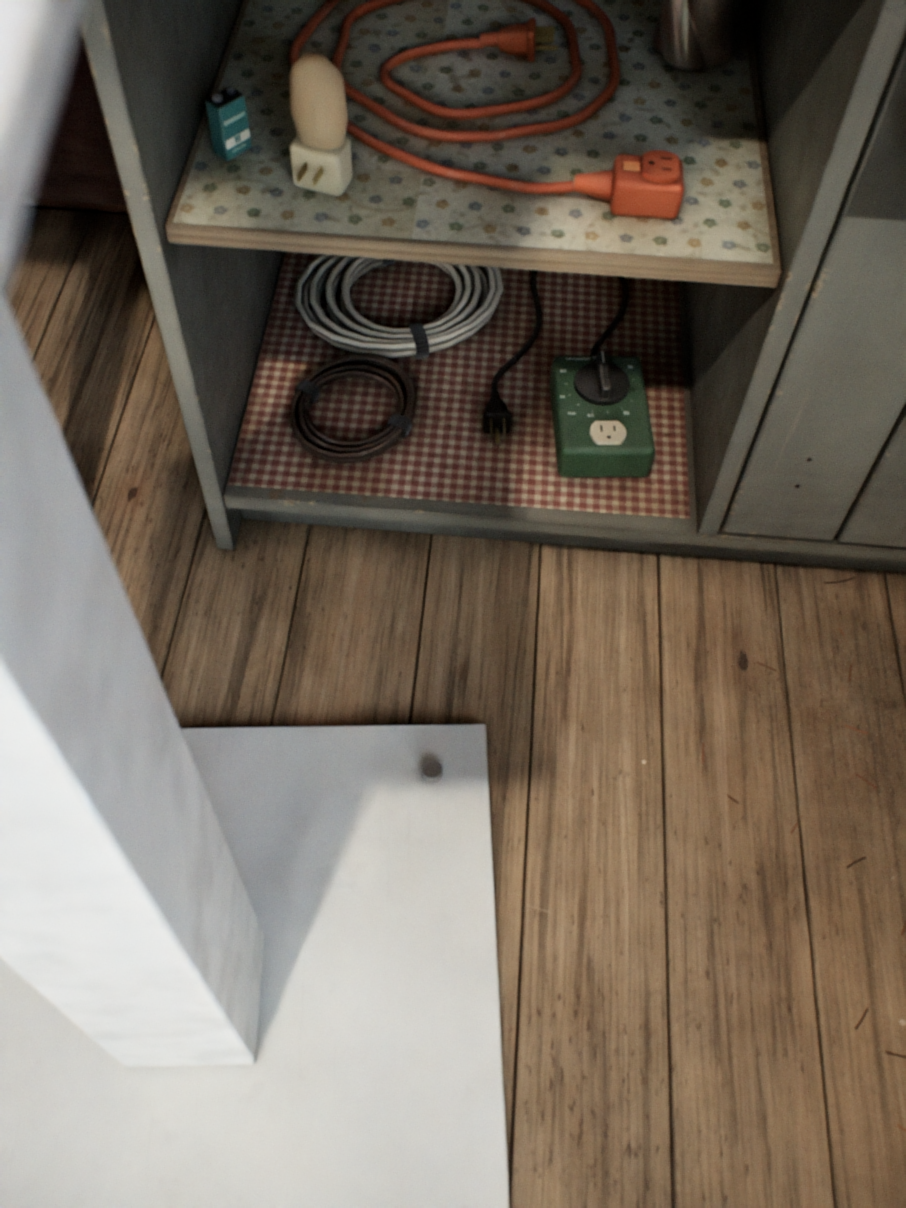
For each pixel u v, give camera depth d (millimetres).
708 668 1060
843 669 1062
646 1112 843
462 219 815
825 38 732
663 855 956
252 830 948
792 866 953
